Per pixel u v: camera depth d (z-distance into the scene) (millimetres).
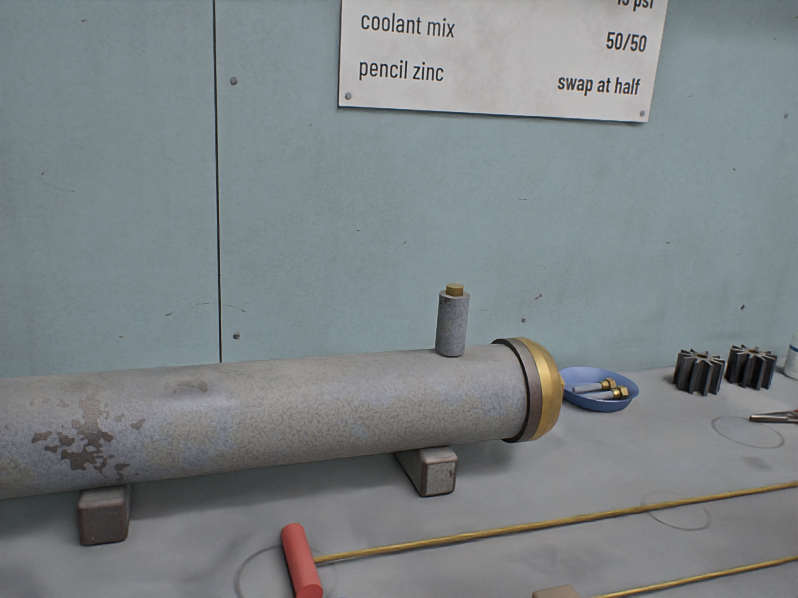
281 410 607
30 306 744
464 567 590
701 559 620
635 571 599
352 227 836
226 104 745
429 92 810
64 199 722
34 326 751
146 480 596
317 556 573
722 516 688
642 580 588
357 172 817
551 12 829
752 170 1011
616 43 870
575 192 924
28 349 757
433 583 568
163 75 716
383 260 863
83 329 769
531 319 964
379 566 584
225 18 719
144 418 570
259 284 820
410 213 855
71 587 539
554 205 919
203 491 674
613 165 930
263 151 773
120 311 776
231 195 777
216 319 816
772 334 1132
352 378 639
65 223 729
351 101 783
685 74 923
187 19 708
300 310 847
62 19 672
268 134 770
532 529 648
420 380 657
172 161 745
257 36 734
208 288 801
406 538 623
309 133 784
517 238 916
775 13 940
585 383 983
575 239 947
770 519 688
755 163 1009
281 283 828
